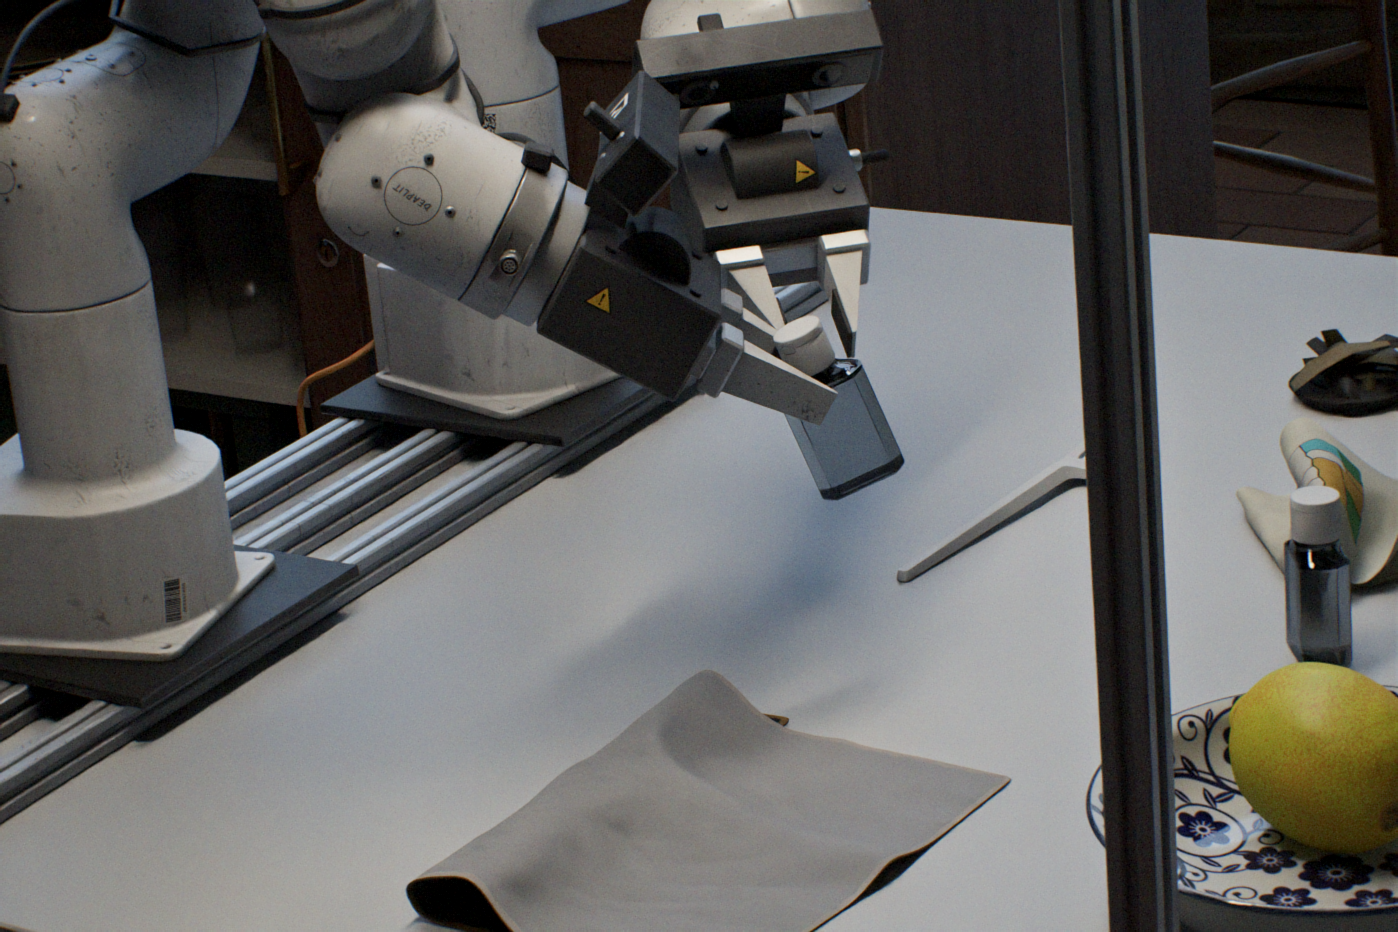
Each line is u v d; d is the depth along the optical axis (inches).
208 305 138.96
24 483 69.41
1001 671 66.74
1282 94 213.67
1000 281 88.73
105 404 68.10
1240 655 66.36
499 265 62.65
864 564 72.29
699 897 59.22
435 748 65.89
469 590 72.97
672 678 67.87
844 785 62.64
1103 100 44.46
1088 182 45.05
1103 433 46.30
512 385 80.08
